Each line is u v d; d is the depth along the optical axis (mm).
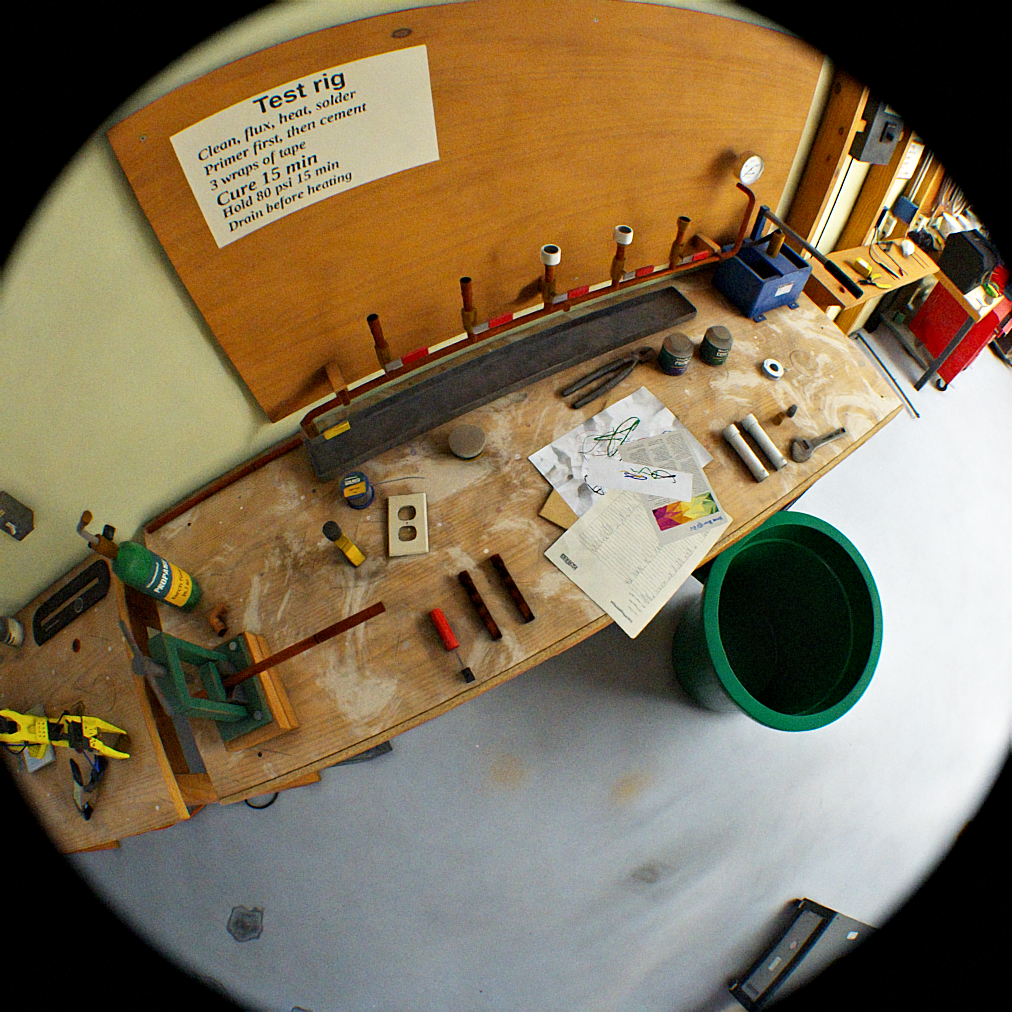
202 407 773
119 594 827
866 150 792
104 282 467
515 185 698
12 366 436
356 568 853
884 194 1007
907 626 1585
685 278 1146
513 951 1195
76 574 831
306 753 721
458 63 458
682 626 1513
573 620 808
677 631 1580
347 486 868
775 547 1347
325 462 938
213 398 774
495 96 530
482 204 707
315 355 810
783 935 1047
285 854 1338
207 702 561
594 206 810
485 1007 1081
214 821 1370
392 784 1464
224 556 866
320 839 1372
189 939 1114
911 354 2223
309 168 510
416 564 854
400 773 1481
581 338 1049
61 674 734
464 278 747
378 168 564
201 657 620
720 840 1331
